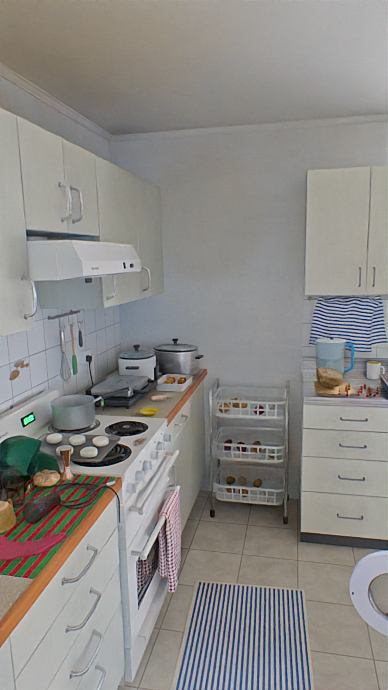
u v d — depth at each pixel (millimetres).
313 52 1878
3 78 1976
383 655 1980
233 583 2438
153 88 2234
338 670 1914
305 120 2813
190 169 3030
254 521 3004
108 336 3113
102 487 1574
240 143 2939
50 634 1232
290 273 3019
